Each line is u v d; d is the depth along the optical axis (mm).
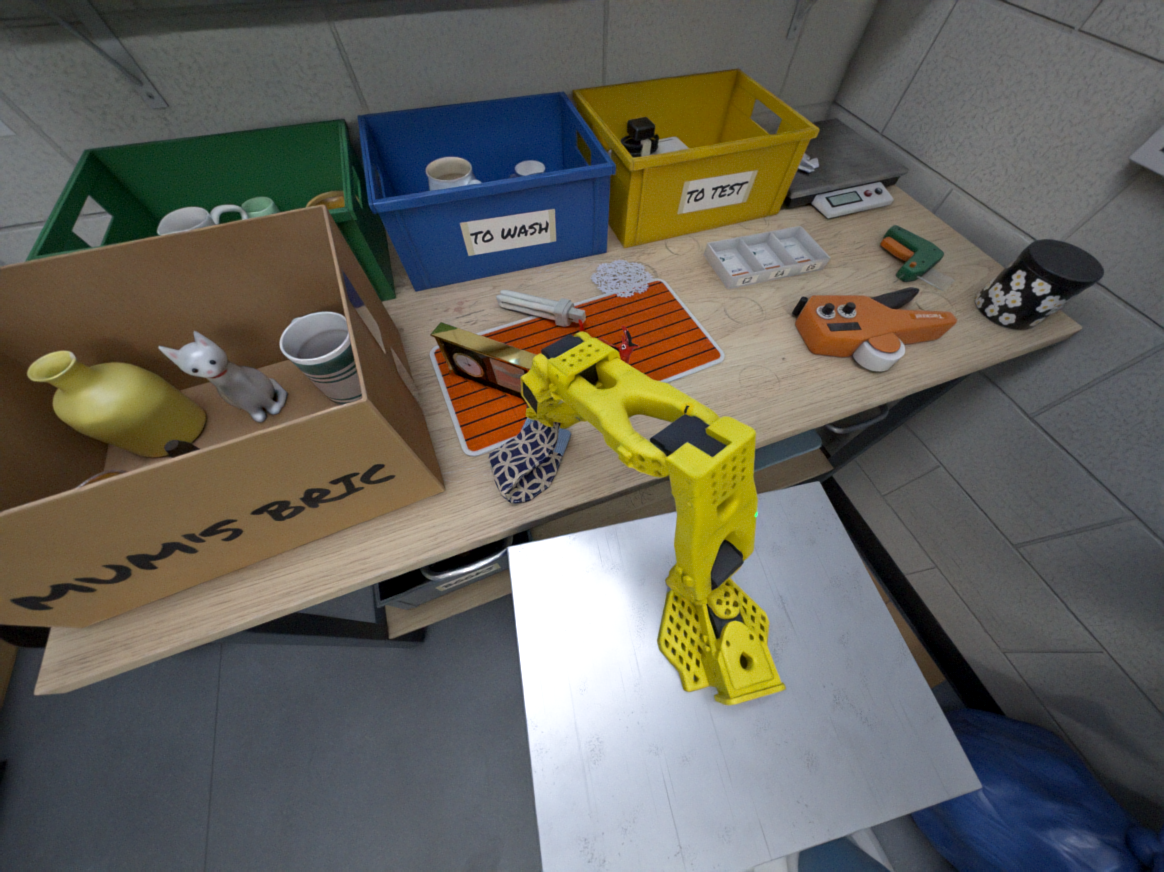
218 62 575
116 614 400
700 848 308
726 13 744
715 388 573
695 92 781
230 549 392
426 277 634
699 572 259
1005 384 811
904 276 694
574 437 525
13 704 1053
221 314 480
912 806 325
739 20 760
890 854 960
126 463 481
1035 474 809
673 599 383
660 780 328
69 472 438
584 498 483
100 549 318
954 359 615
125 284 417
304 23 573
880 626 392
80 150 597
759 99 748
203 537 360
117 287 416
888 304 623
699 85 773
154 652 390
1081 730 870
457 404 541
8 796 963
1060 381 730
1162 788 767
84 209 653
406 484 431
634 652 374
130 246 394
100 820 947
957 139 765
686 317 638
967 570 1004
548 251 675
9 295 386
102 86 555
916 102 809
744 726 348
